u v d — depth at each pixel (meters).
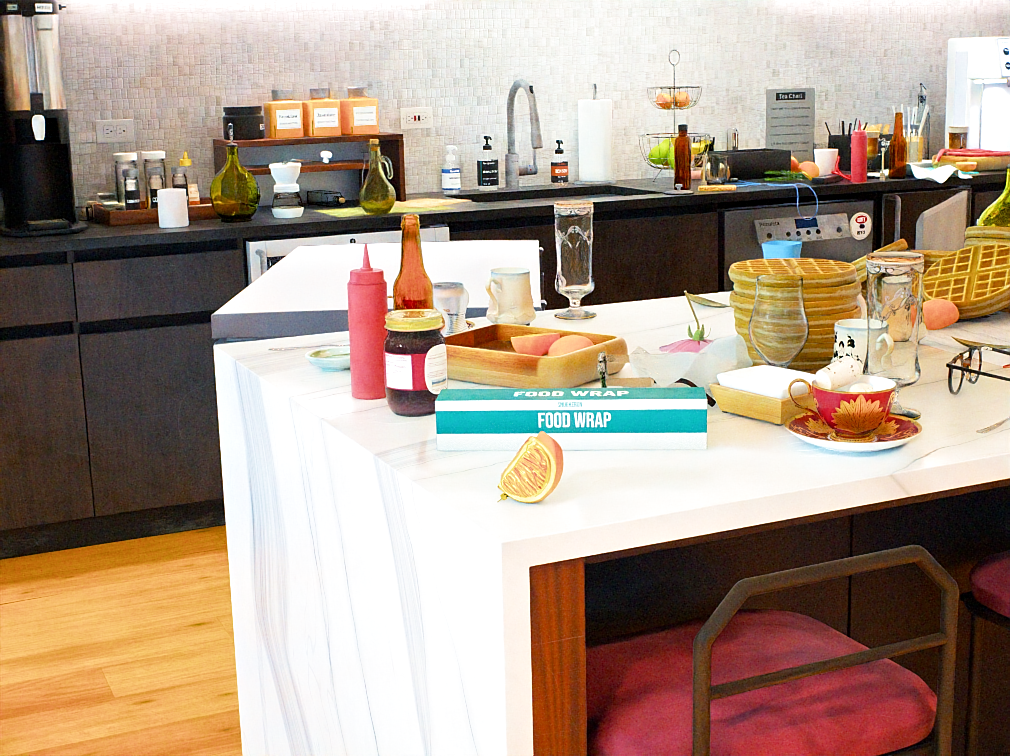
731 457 1.610
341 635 1.861
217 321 2.655
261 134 4.419
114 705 3.014
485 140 4.947
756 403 1.752
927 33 5.647
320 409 1.886
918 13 5.611
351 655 1.830
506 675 1.377
